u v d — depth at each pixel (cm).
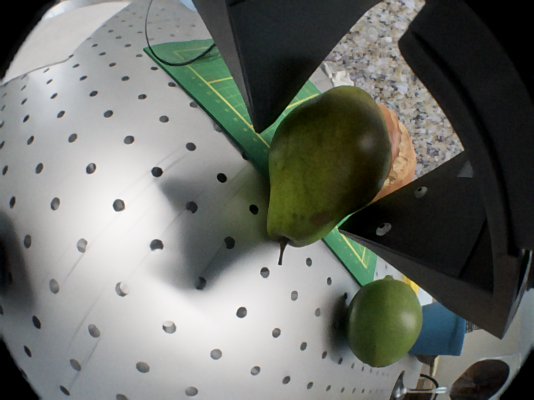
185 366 5.5
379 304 9.0
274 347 8.3
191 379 5.3
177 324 6.2
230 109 11.6
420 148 44.6
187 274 7.3
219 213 9.2
